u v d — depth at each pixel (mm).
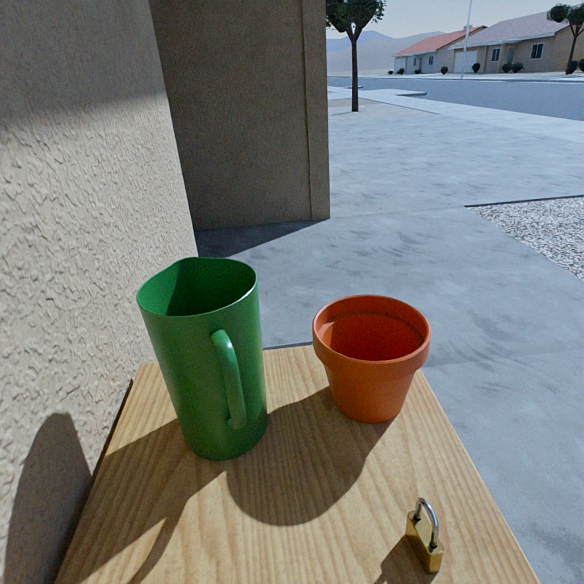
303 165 3103
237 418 380
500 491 1130
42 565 376
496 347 1695
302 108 2912
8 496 340
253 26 2649
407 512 403
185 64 2712
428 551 340
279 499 424
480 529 384
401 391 477
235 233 3129
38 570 370
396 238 2834
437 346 1725
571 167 4296
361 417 500
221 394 418
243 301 390
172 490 441
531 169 4327
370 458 462
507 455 1231
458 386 1505
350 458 463
